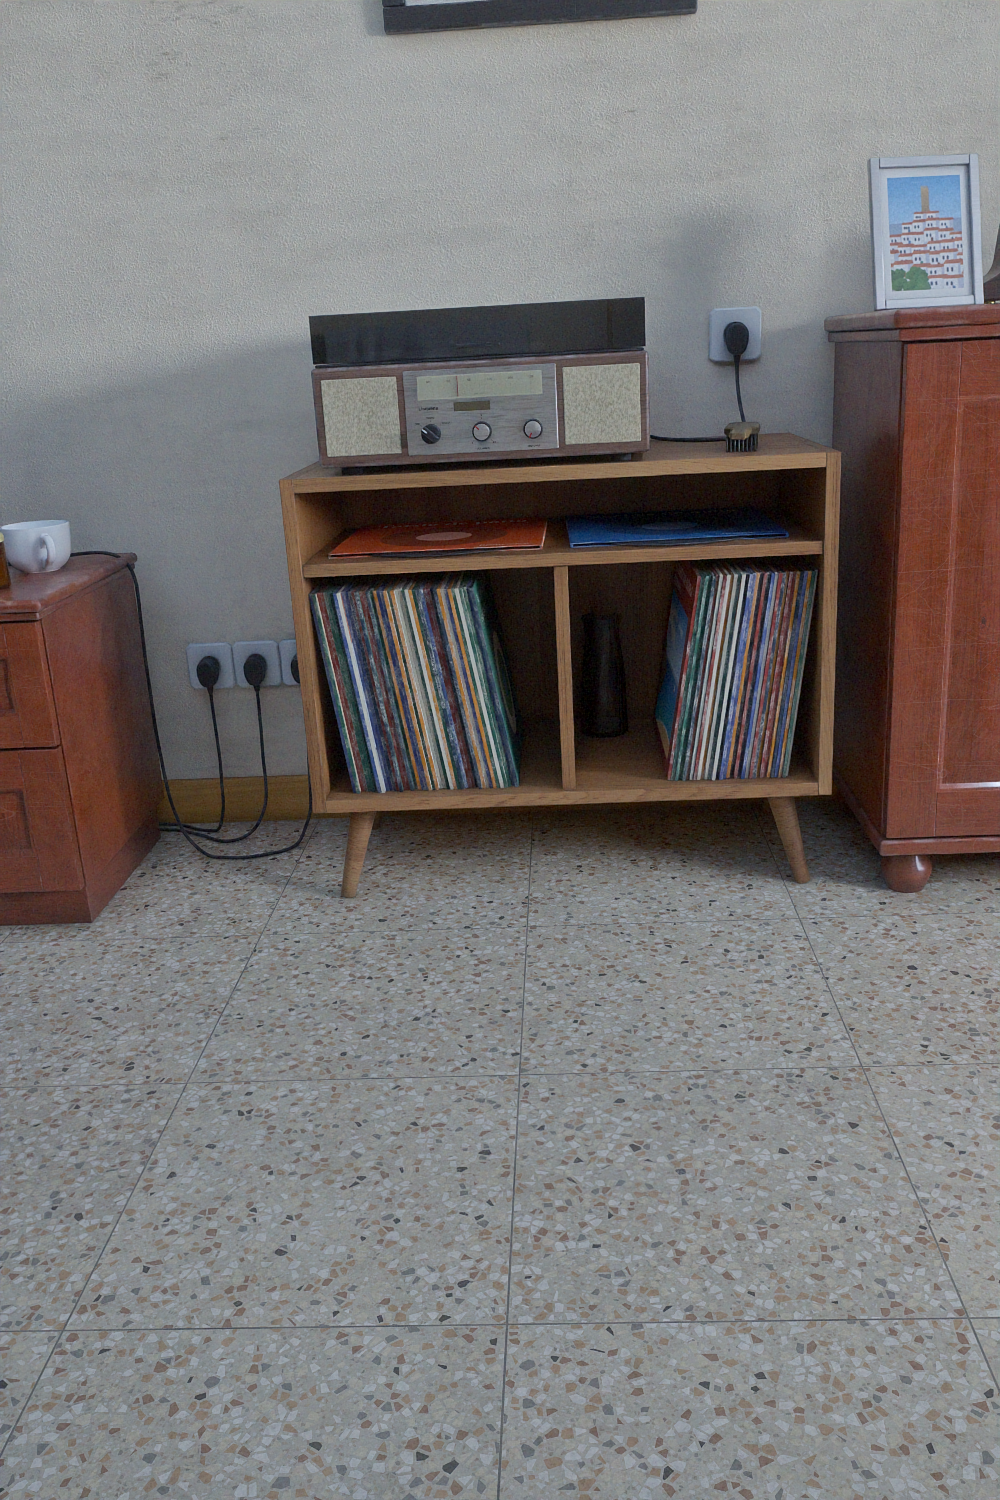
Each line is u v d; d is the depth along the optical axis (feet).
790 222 6.629
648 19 6.365
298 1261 3.948
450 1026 5.273
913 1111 4.530
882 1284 3.719
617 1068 4.901
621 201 6.630
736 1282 3.759
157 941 6.204
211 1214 4.189
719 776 6.249
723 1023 5.180
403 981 5.673
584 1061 4.961
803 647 6.030
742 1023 5.172
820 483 5.824
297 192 6.678
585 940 5.967
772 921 6.054
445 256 6.747
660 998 5.404
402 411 5.668
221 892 6.738
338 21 6.422
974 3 6.286
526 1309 3.699
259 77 6.516
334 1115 4.699
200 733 7.634
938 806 6.017
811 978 5.501
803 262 6.686
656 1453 3.197
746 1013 5.246
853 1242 3.897
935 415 5.467
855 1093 4.656
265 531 7.240
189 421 7.067
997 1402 3.292
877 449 5.929
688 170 6.571
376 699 6.205
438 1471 3.180
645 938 5.954
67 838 6.161
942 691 5.845
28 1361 3.608
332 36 6.444
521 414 5.648
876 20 6.326
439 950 5.948
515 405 5.637
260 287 6.833
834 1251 3.863
